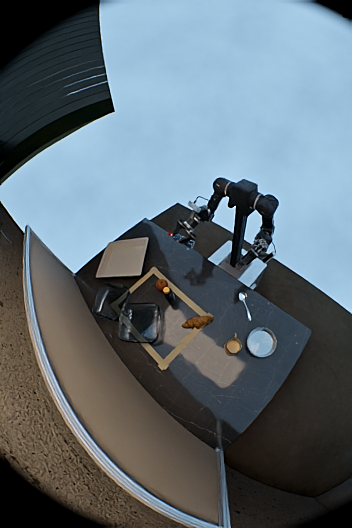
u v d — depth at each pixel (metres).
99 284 1.002
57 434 0.215
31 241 0.601
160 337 0.797
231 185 0.861
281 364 0.674
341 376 1.100
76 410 0.209
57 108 0.697
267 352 0.709
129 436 0.261
